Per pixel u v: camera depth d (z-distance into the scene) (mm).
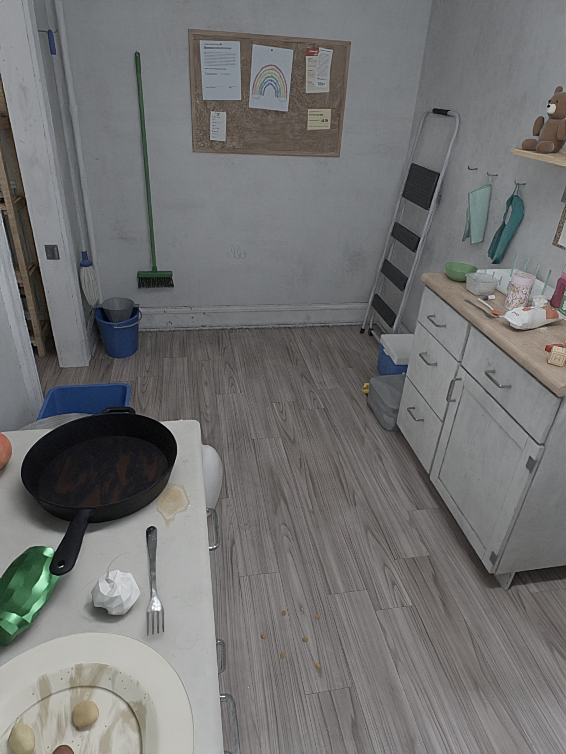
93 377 2913
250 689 1474
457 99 2598
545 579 1865
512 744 1385
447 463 2009
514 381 1561
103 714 561
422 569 1874
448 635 1653
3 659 621
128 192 3014
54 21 2542
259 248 3337
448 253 2762
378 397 2643
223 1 2627
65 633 653
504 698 1490
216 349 3291
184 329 3497
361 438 2548
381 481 2279
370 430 2611
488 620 1707
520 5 2093
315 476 2284
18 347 1825
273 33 2739
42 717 555
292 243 3361
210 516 2043
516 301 1769
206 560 769
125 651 608
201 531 813
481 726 1421
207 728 567
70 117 2765
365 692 1484
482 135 2400
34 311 2925
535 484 1538
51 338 3290
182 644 649
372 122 3065
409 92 3017
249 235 3281
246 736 1368
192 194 3087
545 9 1954
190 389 2857
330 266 3496
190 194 3085
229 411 2691
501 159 2267
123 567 745
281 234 3316
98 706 568
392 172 3243
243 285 3449
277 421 2635
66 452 951
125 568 743
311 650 1585
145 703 565
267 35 2725
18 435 996
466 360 1825
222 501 2119
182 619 679
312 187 3198
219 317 3516
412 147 3020
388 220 3403
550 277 2000
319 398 2848
